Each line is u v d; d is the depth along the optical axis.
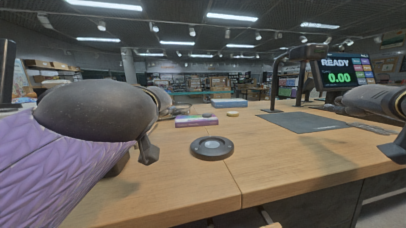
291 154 0.270
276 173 0.215
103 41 5.703
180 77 10.167
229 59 10.818
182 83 10.372
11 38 3.761
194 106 0.844
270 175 0.211
